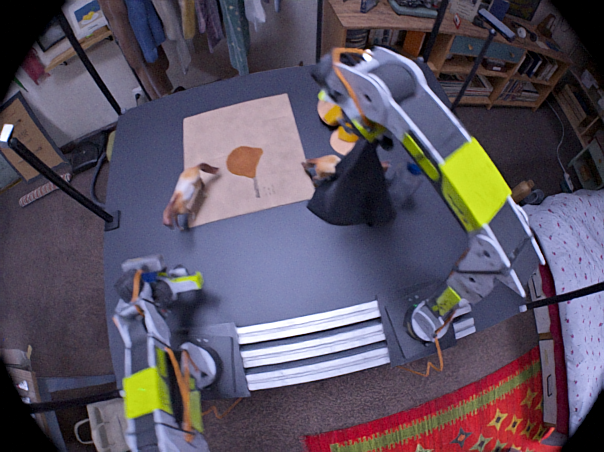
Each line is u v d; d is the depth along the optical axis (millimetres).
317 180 858
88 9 838
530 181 1404
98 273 1477
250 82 986
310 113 937
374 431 1237
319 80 363
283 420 1263
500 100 1824
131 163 884
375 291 761
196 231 809
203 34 1338
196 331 679
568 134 1886
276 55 1632
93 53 1134
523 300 743
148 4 721
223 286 762
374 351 675
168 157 887
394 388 1314
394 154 890
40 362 1252
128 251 788
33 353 1265
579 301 1019
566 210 1205
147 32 803
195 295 753
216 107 950
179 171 870
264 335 686
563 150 1815
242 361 660
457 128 283
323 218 806
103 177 1682
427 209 834
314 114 935
